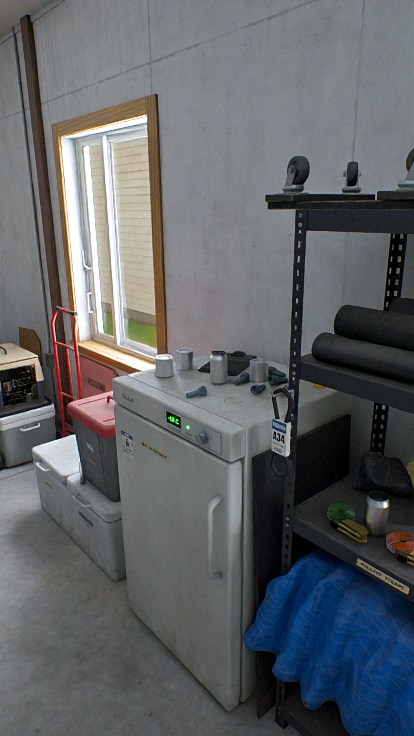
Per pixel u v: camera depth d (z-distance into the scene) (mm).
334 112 1812
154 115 2553
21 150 3879
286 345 2226
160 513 1941
